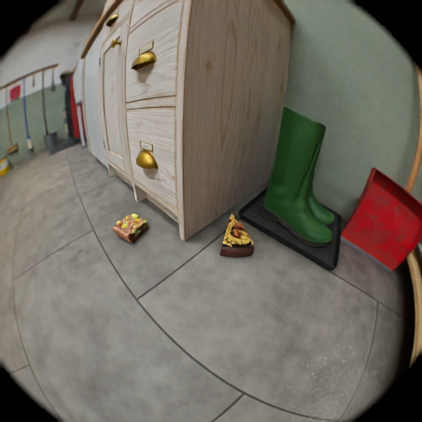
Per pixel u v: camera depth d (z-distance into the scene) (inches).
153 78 9.74
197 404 5.09
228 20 6.40
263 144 21.92
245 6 5.66
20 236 13.62
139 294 12.18
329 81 14.04
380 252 13.69
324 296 12.04
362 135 14.69
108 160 26.75
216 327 10.50
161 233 18.37
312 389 4.71
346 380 3.91
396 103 6.86
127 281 13.01
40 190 24.80
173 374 7.06
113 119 18.78
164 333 9.74
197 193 15.41
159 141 12.88
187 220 16.20
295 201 17.80
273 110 19.56
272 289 13.30
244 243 15.22
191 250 16.75
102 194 24.20
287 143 14.98
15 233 13.67
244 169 20.73
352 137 16.20
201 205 16.89
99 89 18.25
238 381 6.73
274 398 5.00
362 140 15.06
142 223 17.72
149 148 14.40
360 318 8.82
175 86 8.90
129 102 14.50
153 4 4.67
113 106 17.26
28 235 14.31
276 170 17.60
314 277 14.04
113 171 29.43
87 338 7.69
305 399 4.08
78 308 9.58
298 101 19.74
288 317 10.87
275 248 17.45
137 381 6.02
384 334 5.64
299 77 17.08
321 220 20.02
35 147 60.18
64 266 12.57
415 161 6.36
